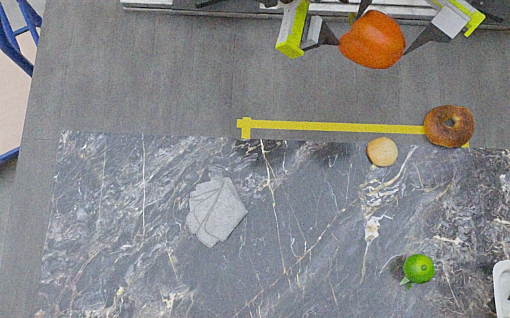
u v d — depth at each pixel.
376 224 0.868
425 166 0.898
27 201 0.867
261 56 0.952
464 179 0.893
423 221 0.871
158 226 0.859
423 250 0.857
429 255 0.855
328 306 0.829
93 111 0.914
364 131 0.914
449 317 0.828
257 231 0.860
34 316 0.816
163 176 0.883
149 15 0.970
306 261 0.848
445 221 0.872
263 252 0.850
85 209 0.864
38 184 0.876
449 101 0.934
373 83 0.941
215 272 0.840
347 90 0.936
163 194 0.874
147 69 0.939
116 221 0.860
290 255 0.850
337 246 0.856
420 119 0.923
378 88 0.938
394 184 0.888
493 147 0.911
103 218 0.861
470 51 0.963
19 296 0.824
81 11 0.970
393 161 0.887
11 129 1.556
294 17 0.570
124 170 0.885
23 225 0.856
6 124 1.560
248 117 0.917
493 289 0.842
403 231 0.865
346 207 0.875
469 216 0.875
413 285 0.841
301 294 0.833
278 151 0.900
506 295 0.837
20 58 1.098
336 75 0.944
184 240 0.853
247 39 0.961
